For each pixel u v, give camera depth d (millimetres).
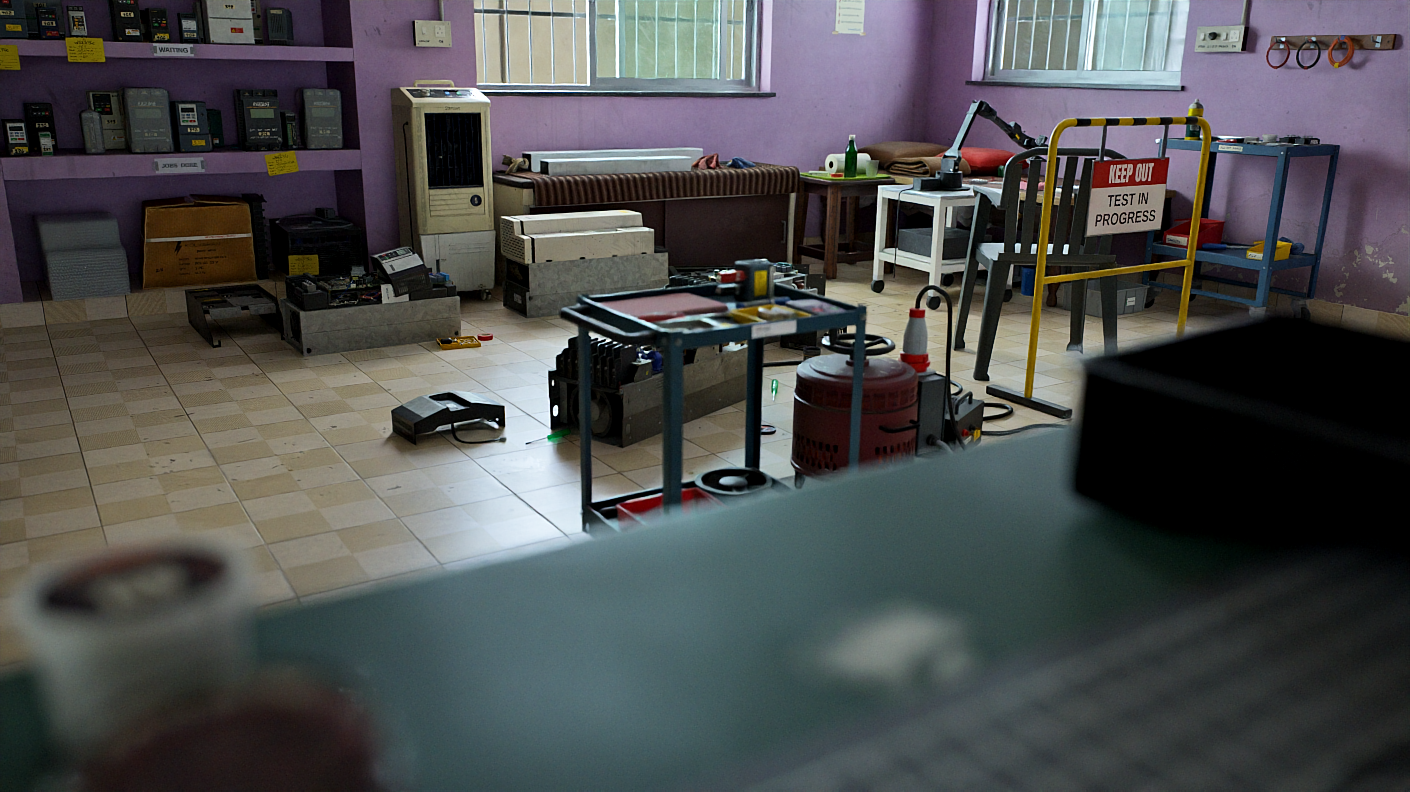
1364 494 549
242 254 4939
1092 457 664
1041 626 538
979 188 4022
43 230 4553
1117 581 587
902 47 6665
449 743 437
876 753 429
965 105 6611
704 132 6052
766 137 6284
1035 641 524
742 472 2507
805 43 6273
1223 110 5244
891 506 684
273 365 3995
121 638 393
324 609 543
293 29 5251
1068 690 476
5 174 4351
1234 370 802
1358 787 414
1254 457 589
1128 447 645
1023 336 4636
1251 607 553
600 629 528
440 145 4851
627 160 5371
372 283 4263
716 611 547
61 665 397
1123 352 699
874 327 4753
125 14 4489
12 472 2920
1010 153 6173
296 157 4928
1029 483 726
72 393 3620
